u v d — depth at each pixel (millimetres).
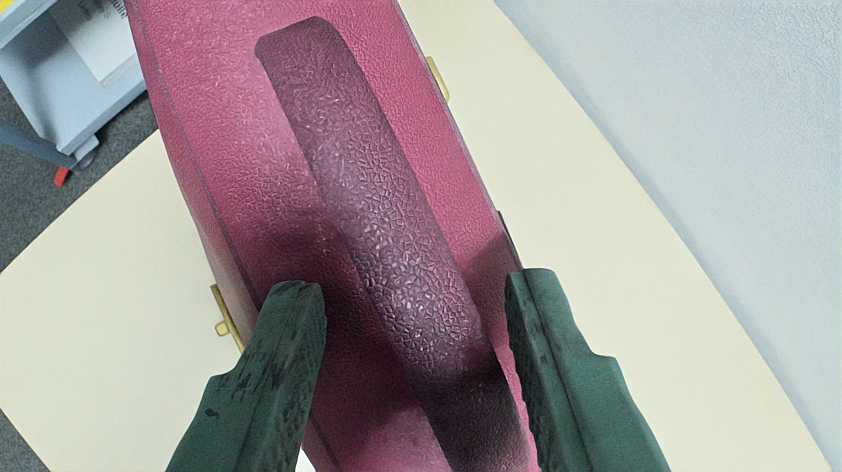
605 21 300
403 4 346
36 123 875
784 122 241
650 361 362
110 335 295
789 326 344
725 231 340
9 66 869
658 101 311
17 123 1012
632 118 343
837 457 391
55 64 889
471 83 351
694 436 365
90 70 871
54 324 288
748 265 342
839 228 252
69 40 865
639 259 366
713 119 283
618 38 302
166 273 305
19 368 281
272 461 77
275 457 79
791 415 385
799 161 249
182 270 307
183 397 301
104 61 876
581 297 355
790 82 223
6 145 1003
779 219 288
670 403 363
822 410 370
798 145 243
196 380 303
